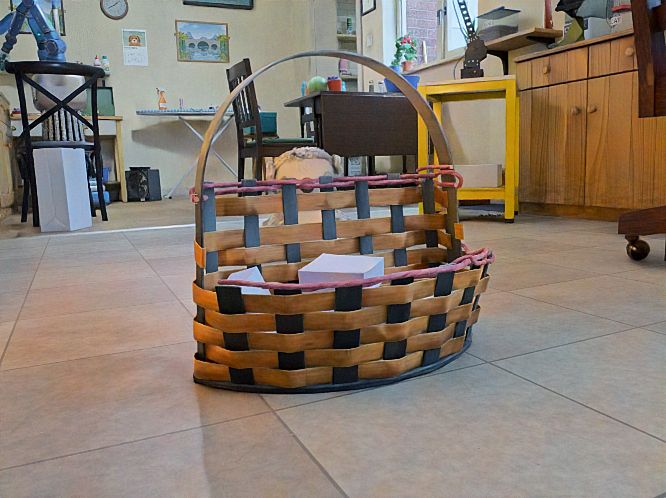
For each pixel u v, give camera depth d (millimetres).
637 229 1376
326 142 3550
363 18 4759
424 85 2390
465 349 783
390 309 650
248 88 3295
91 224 2896
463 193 2404
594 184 2327
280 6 6146
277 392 659
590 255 1521
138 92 5639
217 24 5869
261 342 643
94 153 3134
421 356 707
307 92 3895
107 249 1980
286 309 613
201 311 695
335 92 3561
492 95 2644
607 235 1900
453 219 860
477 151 3590
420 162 2449
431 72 3955
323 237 809
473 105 3580
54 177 2649
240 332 636
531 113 2608
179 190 5924
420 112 839
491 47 3121
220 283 619
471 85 2322
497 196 2354
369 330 650
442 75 3843
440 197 878
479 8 3436
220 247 742
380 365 671
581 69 2327
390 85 3879
